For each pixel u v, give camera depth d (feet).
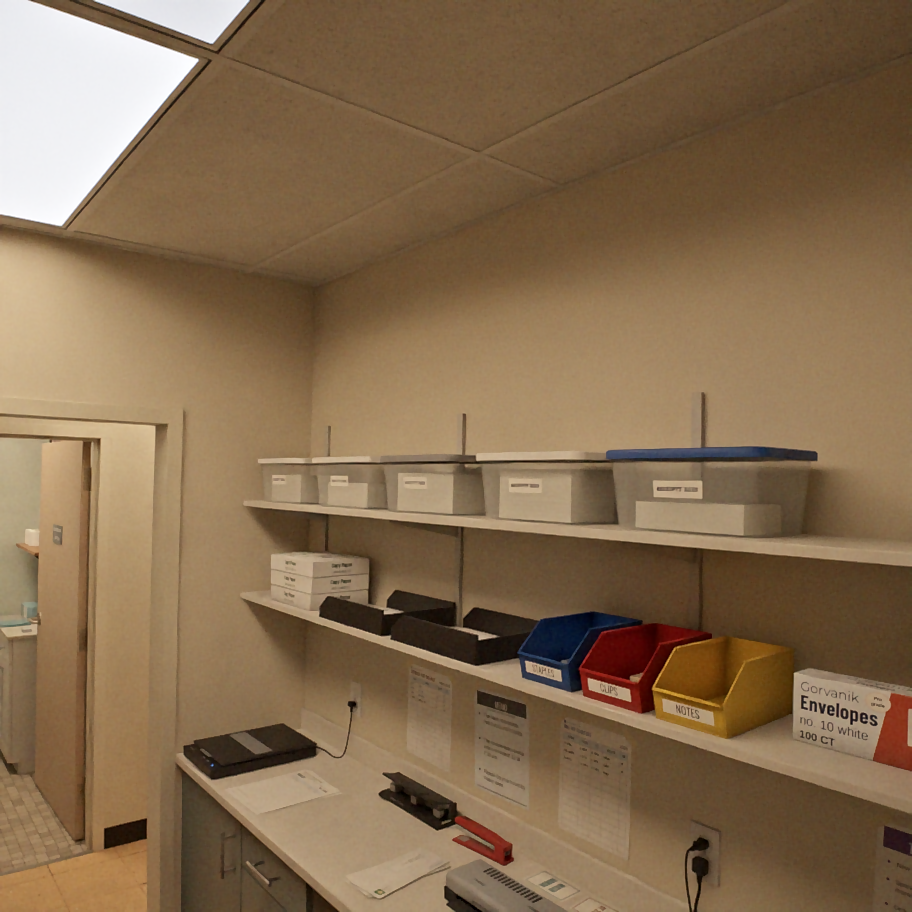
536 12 3.805
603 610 5.681
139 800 12.133
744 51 4.086
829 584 4.361
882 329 4.173
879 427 4.171
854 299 4.299
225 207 6.716
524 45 4.107
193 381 8.451
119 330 7.942
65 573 12.653
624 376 5.600
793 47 4.025
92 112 4.945
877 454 4.175
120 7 3.800
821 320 4.449
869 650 4.168
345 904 5.373
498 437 6.671
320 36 4.054
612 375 5.690
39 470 17.128
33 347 7.410
